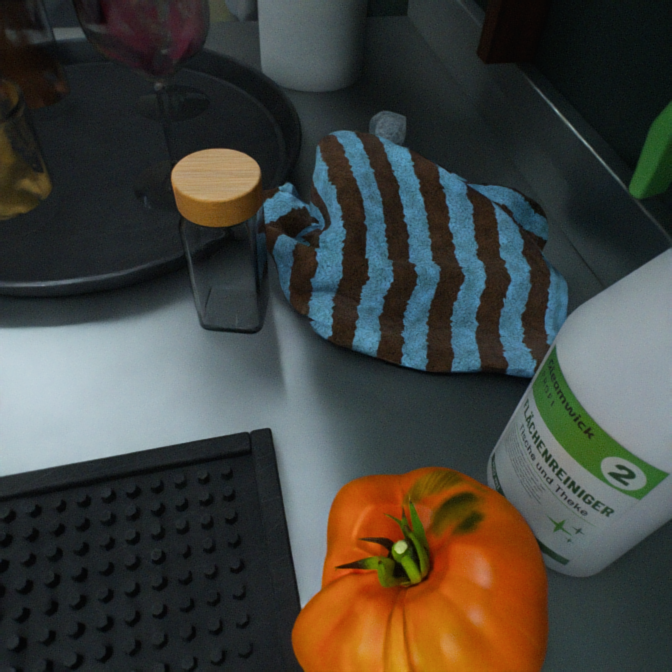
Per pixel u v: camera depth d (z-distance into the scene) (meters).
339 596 0.217
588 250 0.423
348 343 0.341
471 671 0.183
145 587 0.258
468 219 0.392
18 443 0.307
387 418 0.331
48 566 0.262
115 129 0.500
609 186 0.391
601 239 0.407
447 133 0.538
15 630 0.245
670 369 0.177
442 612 0.192
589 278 0.419
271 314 0.378
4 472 0.296
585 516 0.233
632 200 0.371
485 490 0.239
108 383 0.335
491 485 0.298
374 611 0.205
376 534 0.232
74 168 0.460
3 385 0.330
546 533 0.260
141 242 0.408
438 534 0.223
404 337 0.353
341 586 0.218
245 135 0.506
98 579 0.259
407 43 0.662
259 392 0.337
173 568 0.264
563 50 0.450
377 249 0.379
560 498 0.239
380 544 0.220
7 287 0.352
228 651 0.243
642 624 0.266
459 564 0.201
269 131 0.512
